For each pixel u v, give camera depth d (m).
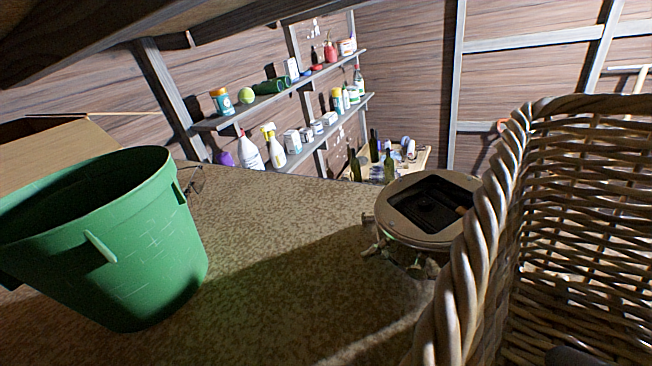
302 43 1.590
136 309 0.201
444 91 2.029
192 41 1.000
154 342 0.206
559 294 0.173
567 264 0.181
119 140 0.832
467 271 0.066
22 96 0.646
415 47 1.958
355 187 0.334
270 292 0.225
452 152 2.217
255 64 1.285
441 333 0.056
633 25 1.395
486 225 0.079
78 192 0.239
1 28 0.382
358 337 0.181
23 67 0.457
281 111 1.495
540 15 1.561
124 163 0.253
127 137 0.850
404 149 2.303
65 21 0.321
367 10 1.972
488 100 1.925
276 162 1.282
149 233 0.187
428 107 2.150
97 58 0.762
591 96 0.138
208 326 0.209
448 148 2.216
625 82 1.549
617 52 1.499
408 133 2.354
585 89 1.614
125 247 0.176
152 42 0.843
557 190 0.166
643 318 0.155
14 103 0.636
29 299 0.272
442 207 0.227
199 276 0.242
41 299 0.269
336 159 2.151
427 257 0.191
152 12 0.247
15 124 0.518
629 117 1.533
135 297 0.195
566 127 0.150
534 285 0.183
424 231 0.211
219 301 0.227
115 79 0.805
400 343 0.173
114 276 0.178
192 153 1.033
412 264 0.204
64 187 0.234
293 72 1.332
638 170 0.140
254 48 1.269
